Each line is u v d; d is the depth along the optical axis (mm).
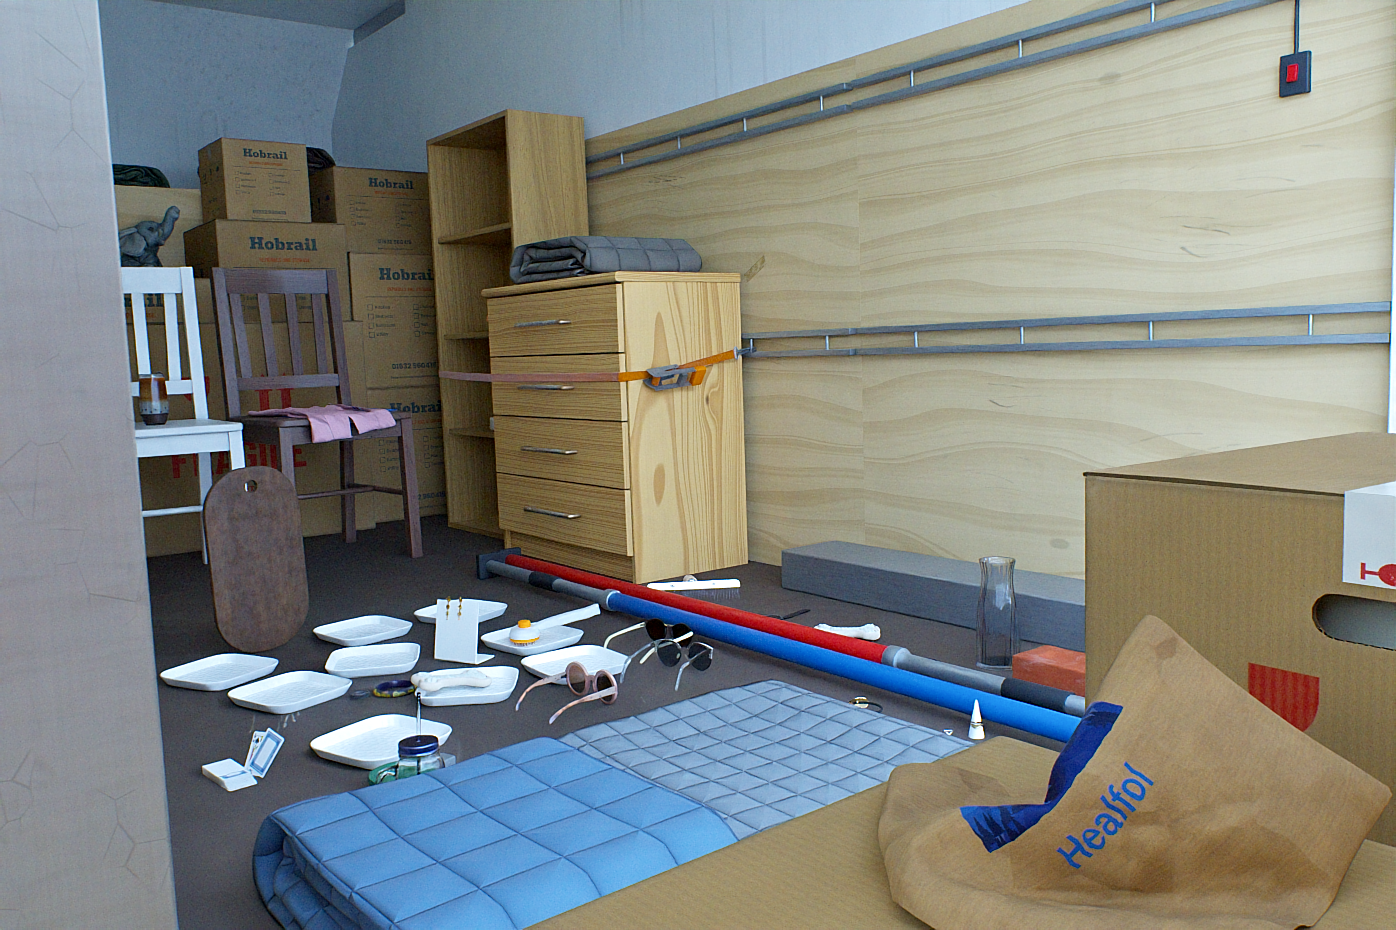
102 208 475
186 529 3773
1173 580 859
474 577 3181
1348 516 749
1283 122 2007
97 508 480
